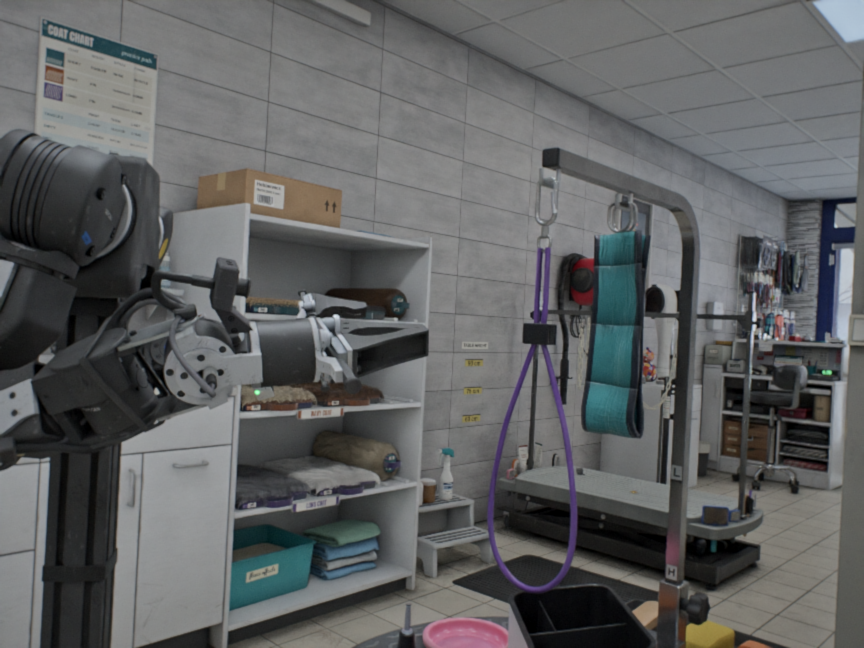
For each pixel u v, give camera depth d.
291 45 3.003
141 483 2.085
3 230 0.631
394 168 3.451
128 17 2.512
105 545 0.792
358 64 3.267
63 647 0.782
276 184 2.498
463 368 3.869
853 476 2.009
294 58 3.016
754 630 2.709
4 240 0.616
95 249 0.666
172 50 2.631
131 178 0.773
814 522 4.403
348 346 0.608
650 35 3.577
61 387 0.574
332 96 3.167
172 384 0.572
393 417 3.039
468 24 3.559
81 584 0.785
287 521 3.062
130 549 2.063
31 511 1.870
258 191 2.445
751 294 3.286
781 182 6.697
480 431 3.992
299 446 3.092
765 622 2.792
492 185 3.990
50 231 0.623
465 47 3.787
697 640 1.138
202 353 0.567
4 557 1.828
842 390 5.557
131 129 2.527
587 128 4.669
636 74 4.121
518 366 4.224
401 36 3.453
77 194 0.618
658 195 0.998
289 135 3.012
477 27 3.600
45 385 0.573
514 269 4.162
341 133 3.211
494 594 2.920
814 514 4.611
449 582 3.048
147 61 2.559
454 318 3.802
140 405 0.599
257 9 2.880
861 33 3.408
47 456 0.630
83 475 0.784
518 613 0.772
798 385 5.233
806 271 7.043
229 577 2.321
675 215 1.076
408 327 0.659
